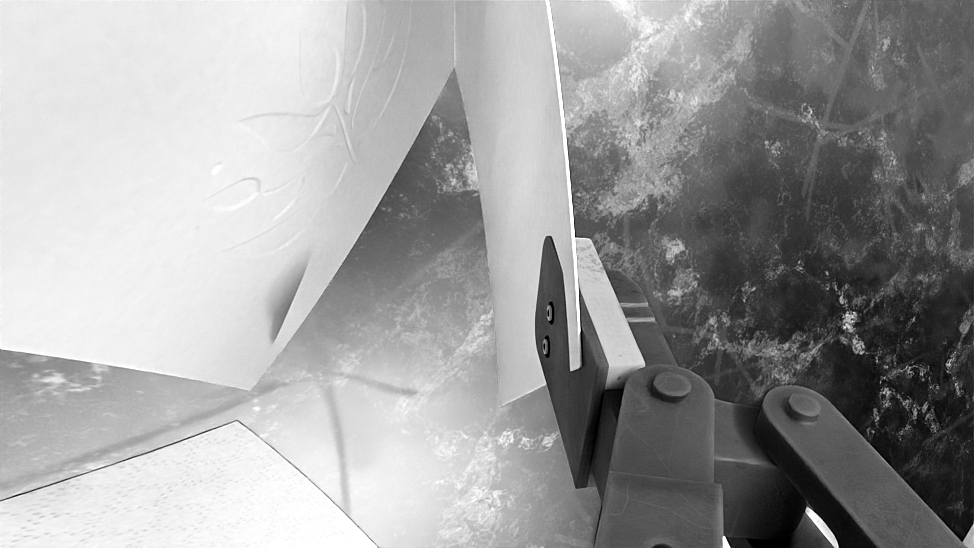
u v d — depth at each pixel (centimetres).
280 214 14.8
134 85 9.8
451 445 44.4
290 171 14.2
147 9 9.5
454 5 19.6
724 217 52.4
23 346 11.3
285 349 39.0
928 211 65.2
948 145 65.0
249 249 14.5
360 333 40.5
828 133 56.6
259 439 39.3
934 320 68.8
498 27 14.4
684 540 6.8
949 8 61.7
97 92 9.5
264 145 12.8
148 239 11.6
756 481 9.7
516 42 12.9
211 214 12.5
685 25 47.7
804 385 60.5
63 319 11.4
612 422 9.3
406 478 43.4
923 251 65.9
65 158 9.7
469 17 17.9
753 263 54.8
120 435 37.4
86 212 10.4
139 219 11.2
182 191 11.6
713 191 51.5
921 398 70.1
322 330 39.6
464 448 44.9
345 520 42.1
